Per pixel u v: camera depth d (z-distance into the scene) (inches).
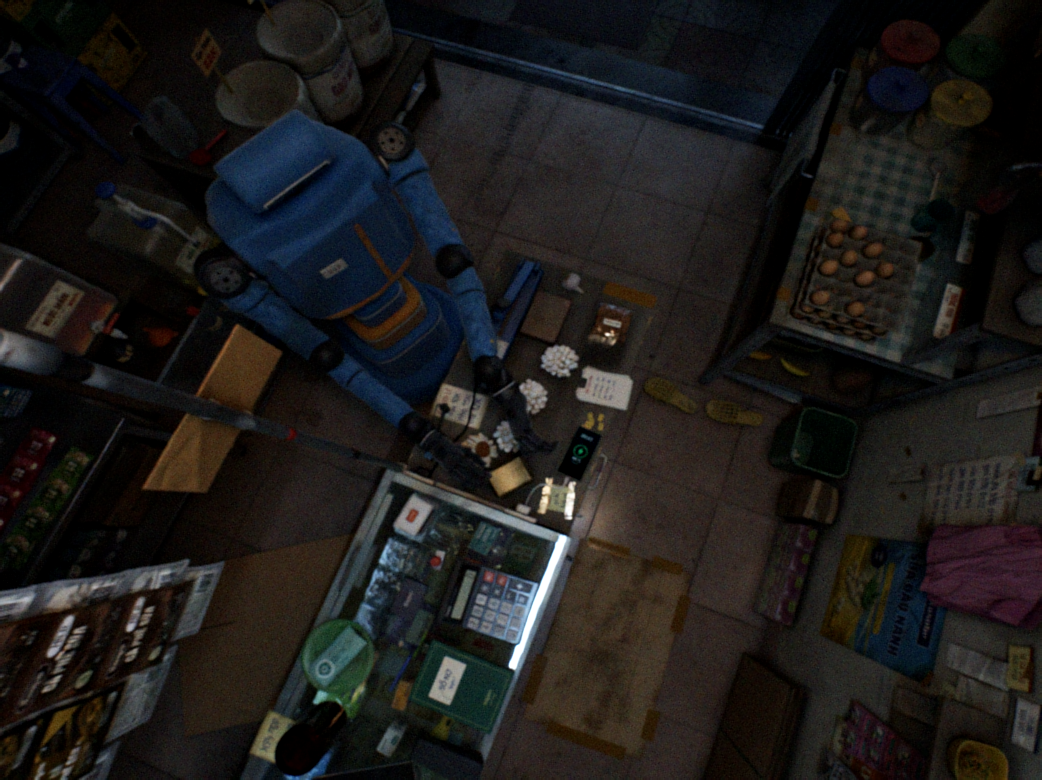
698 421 90.38
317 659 49.22
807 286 59.45
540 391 59.28
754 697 72.67
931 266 63.31
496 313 56.89
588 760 78.28
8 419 63.74
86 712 20.40
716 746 77.05
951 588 48.73
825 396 78.78
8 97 93.88
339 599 51.51
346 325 77.97
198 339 79.71
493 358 47.69
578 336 63.60
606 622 82.82
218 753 80.40
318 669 48.84
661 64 109.42
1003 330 48.94
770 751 64.47
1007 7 68.75
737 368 80.37
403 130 48.86
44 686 17.42
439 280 98.83
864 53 71.46
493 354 47.98
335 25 79.18
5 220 101.78
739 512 86.37
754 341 68.76
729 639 81.66
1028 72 72.00
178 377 78.30
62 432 63.07
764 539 85.16
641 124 105.85
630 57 110.16
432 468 60.00
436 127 107.52
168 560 87.91
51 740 19.10
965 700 44.95
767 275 84.00
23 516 60.19
